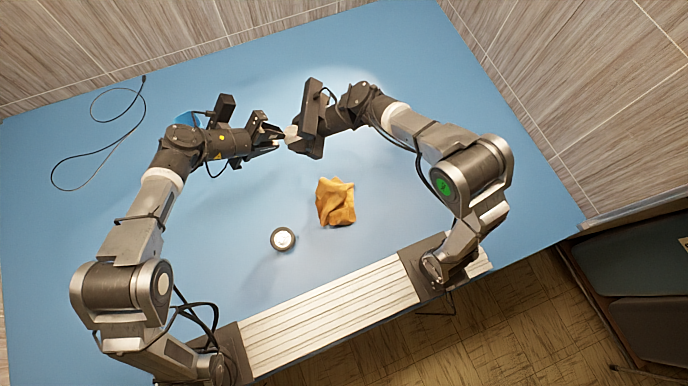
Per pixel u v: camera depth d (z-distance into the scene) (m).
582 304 1.537
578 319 1.515
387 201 0.900
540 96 0.883
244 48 1.070
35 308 0.802
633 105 0.675
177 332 0.786
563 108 0.831
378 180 0.920
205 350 0.606
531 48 0.854
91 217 0.878
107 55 0.932
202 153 0.613
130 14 0.858
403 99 1.010
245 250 0.852
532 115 0.933
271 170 0.928
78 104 0.995
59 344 0.776
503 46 0.940
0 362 0.746
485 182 0.435
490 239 0.867
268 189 0.909
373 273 0.803
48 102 0.989
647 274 1.163
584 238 1.504
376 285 0.787
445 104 1.005
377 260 0.846
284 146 0.953
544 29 0.800
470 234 0.495
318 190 0.890
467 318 1.513
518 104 0.967
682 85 0.588
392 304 0.779
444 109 0.999
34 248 0.850
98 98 1.002
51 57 0.875
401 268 0.801
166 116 0.983
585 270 1.434
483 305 1.532
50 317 0.795
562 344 1.479
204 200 0.897
